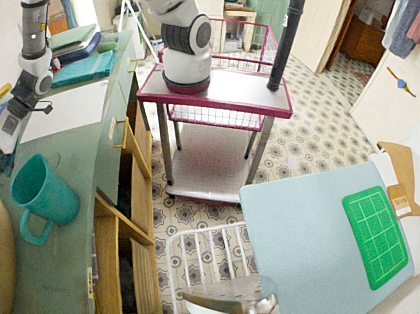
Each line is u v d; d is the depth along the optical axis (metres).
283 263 0.318
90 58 0.637
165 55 0.540
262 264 0.318
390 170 0.439
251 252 1.119
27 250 0.271
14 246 0.261
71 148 0.419
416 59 0.903
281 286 0.294
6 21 0.395
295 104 1.934
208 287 0.201
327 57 2.154
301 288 0.289
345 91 2.210
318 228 0.355
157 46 2.450
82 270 0.272
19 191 0.242
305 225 0.359
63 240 0.297
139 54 2.305
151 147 1.540
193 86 0.562
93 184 0.378
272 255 0.327
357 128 1.804
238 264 1.077
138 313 0.570
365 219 0.359
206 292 0.150
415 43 0.810
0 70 0.446
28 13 0.188
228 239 1.164
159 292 0.897
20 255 0.261
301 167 1.485
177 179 1.219
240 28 2.545
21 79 0.302
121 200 1.110
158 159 1.478
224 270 1.055
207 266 1.067
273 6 2.039
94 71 0.574
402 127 1.247
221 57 0.678
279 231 0.353
